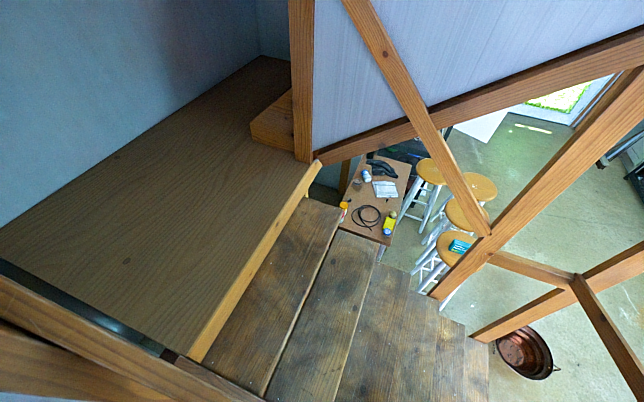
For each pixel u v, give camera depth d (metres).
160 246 1.004
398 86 0.878
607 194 3.274
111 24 1.167
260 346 0.969
